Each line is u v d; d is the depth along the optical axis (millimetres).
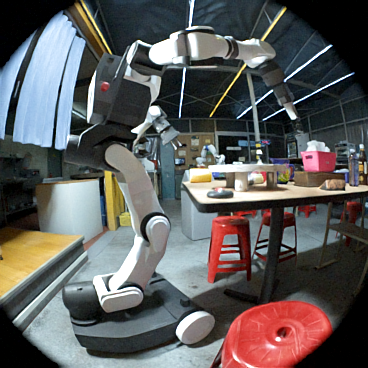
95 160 708
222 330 809
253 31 1879
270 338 294
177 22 1826
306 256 1503
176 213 4002
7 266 837
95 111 662
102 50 1954
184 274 1517
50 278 1080
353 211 1420
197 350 673
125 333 631
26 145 3953
